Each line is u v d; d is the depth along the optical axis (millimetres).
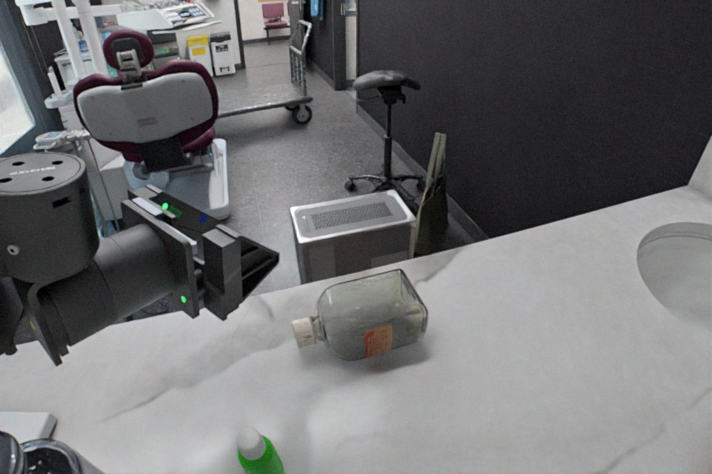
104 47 1253
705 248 712
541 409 381
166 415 364
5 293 198
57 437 328
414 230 1520
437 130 2347
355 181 2699
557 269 571
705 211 726
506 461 336
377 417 379
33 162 184
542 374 418
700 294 714
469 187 2130
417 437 361
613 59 964
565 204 1293
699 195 786
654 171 922
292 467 331
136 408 367
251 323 479
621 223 679
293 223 1575
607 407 377
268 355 440
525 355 442
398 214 1533
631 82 928
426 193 1961
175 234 259
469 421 374
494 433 361
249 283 327
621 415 367
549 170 1339
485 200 1999
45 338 202
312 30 5173
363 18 3145
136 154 1684
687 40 749
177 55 4820
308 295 524
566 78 1155
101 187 1976
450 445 353
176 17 2242
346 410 385
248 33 7667
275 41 7886
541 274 562
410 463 338
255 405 384
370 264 1557
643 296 518
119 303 235
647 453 329
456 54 1944
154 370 409
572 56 1105
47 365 397
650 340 450
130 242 251
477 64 1791
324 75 4911
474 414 381
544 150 1342
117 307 234
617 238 639
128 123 1481
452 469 332
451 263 582
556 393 396
